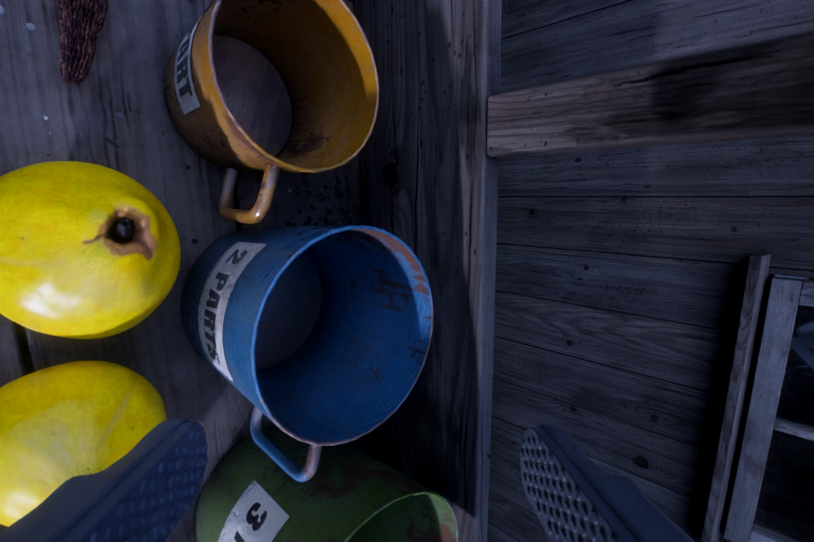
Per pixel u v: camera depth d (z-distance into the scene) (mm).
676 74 199
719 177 823
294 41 275
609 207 985
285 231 248
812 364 1687
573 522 101
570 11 970
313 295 360
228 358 221
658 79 204
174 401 294
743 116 184
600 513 90
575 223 1050
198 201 287
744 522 871
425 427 374
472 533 354
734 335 849
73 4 209
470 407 331
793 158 740
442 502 298
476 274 305
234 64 286
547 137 250
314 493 264
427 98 310
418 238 340
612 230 989
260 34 277
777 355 788
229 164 270
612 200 978
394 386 286
